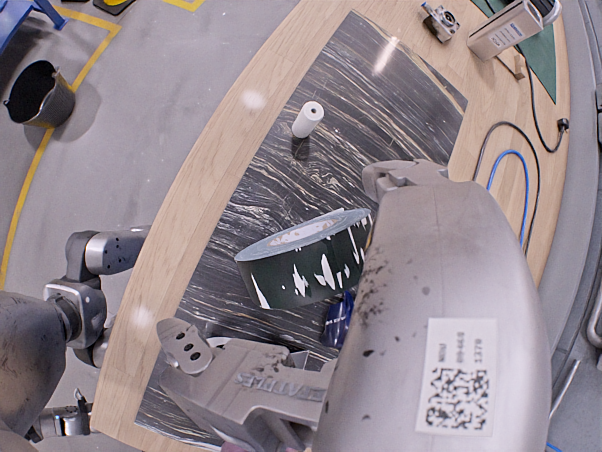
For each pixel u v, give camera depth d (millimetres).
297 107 279
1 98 744
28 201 871
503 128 369
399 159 314
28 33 731
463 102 338
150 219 1052
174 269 263
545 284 414
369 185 141
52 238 925
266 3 1084
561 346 342
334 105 289
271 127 274
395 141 311
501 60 360
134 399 256
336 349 312
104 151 971
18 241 864
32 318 212
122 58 941
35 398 181
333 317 288
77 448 958
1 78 720
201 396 54
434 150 327
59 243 937
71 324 320
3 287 837
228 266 274
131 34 934
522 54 380
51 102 713
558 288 379
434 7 322
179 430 269
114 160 988
